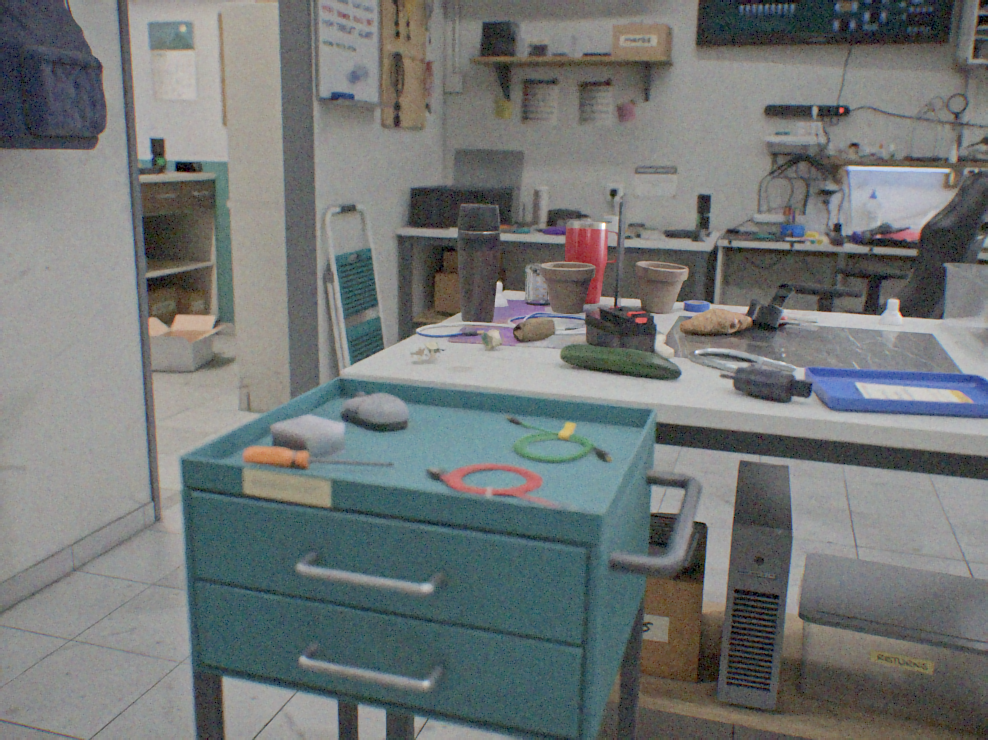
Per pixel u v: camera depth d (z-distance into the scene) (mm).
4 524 2294
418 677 964
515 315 1935
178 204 5101
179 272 5599
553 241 4213
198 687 1057
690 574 1720
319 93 3591
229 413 4006
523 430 1216
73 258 2439
